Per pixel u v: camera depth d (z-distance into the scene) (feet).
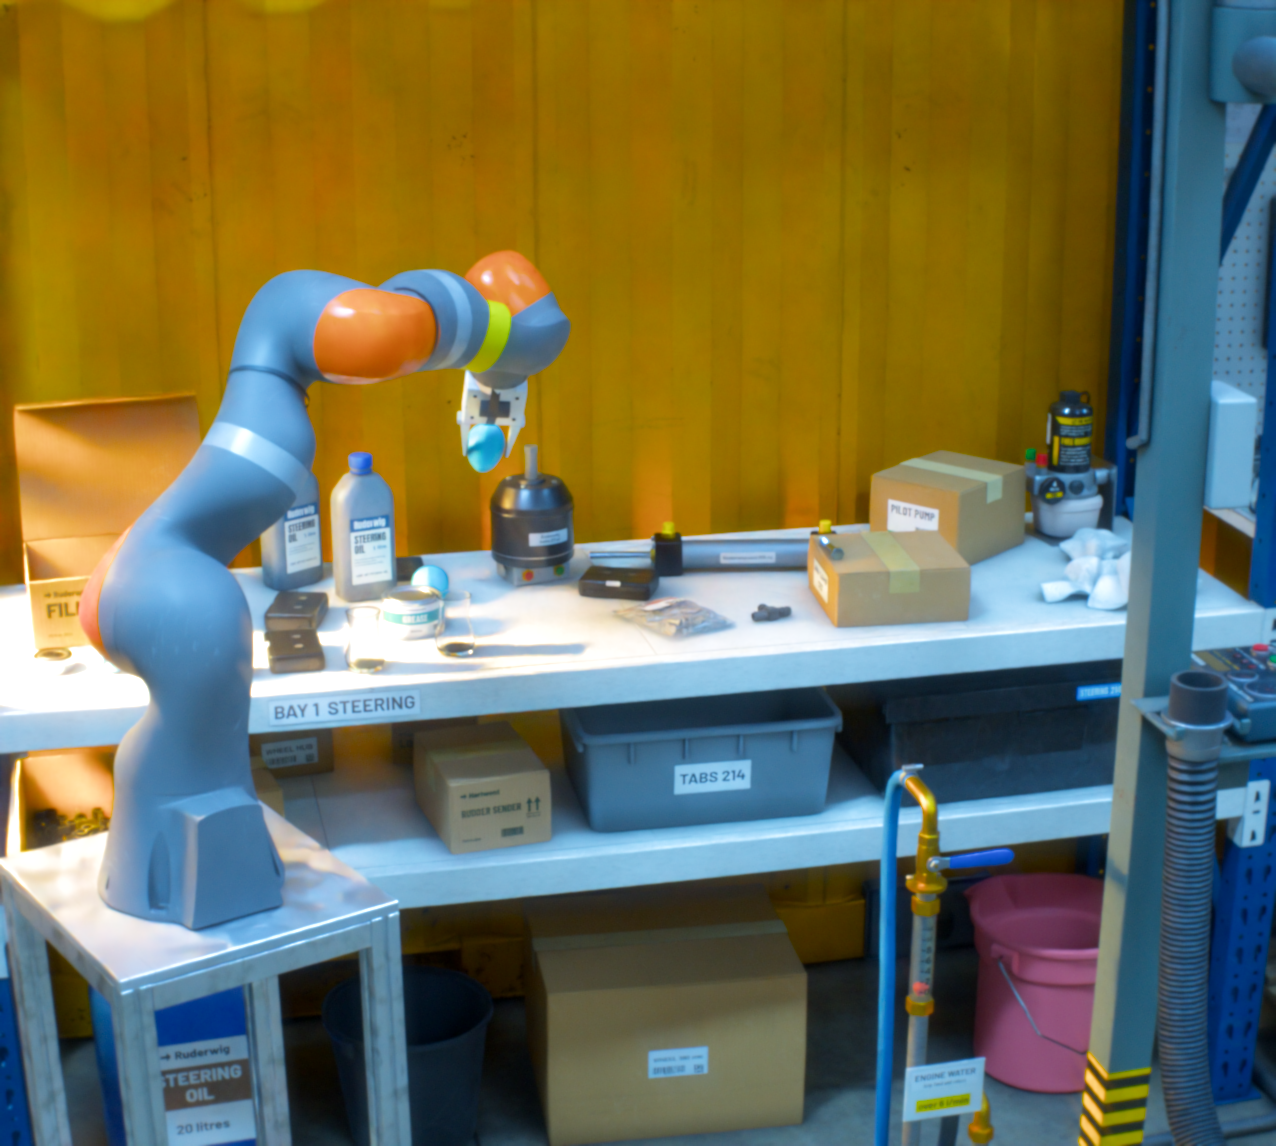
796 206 12.752
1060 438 12.586
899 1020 13.578
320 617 11.383
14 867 9.354
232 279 12.098
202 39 11.654
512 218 12.347
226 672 8.680
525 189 12.302
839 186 12.691
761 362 13.046
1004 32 12.614
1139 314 12.996
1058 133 13.003
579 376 12.785
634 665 10.846
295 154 12.076
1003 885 13.303
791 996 12.171
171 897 8.869
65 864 9.390
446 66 12.107
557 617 11.493
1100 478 12.736
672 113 12.347
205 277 12.061
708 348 12.824
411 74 12.018
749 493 13.285
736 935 12.582
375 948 9.080
